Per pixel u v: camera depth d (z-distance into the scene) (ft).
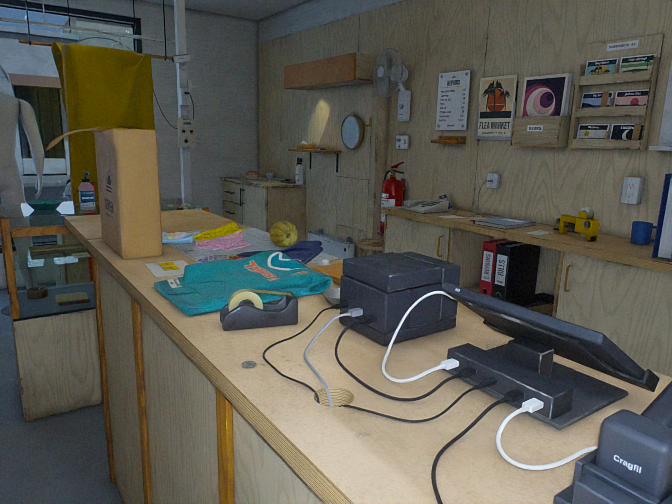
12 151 11.607
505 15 9.080
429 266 3.168
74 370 7.928
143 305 3.930
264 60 16.584
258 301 3.322
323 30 13.702
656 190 7.345
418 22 10.825
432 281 3.162
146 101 11.982
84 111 11.180
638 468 1.611
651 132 7.319
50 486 6.305
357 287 3.189
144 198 4.984
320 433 2.144
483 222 8.524
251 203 15.188
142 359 4.402
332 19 13.371
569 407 2.298
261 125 17.232
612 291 6.762
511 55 9.065
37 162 12.052
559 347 2.530
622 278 6.637
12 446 7.079
